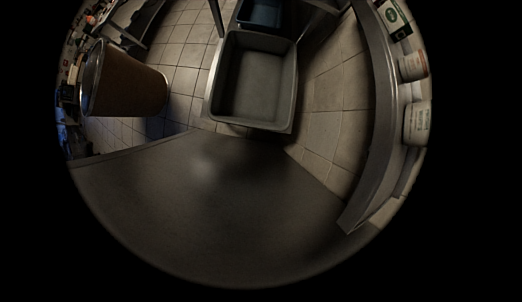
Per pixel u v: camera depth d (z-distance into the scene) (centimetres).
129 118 115.7
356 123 27.3
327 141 41.3
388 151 5.2
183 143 53.7
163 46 124.9
